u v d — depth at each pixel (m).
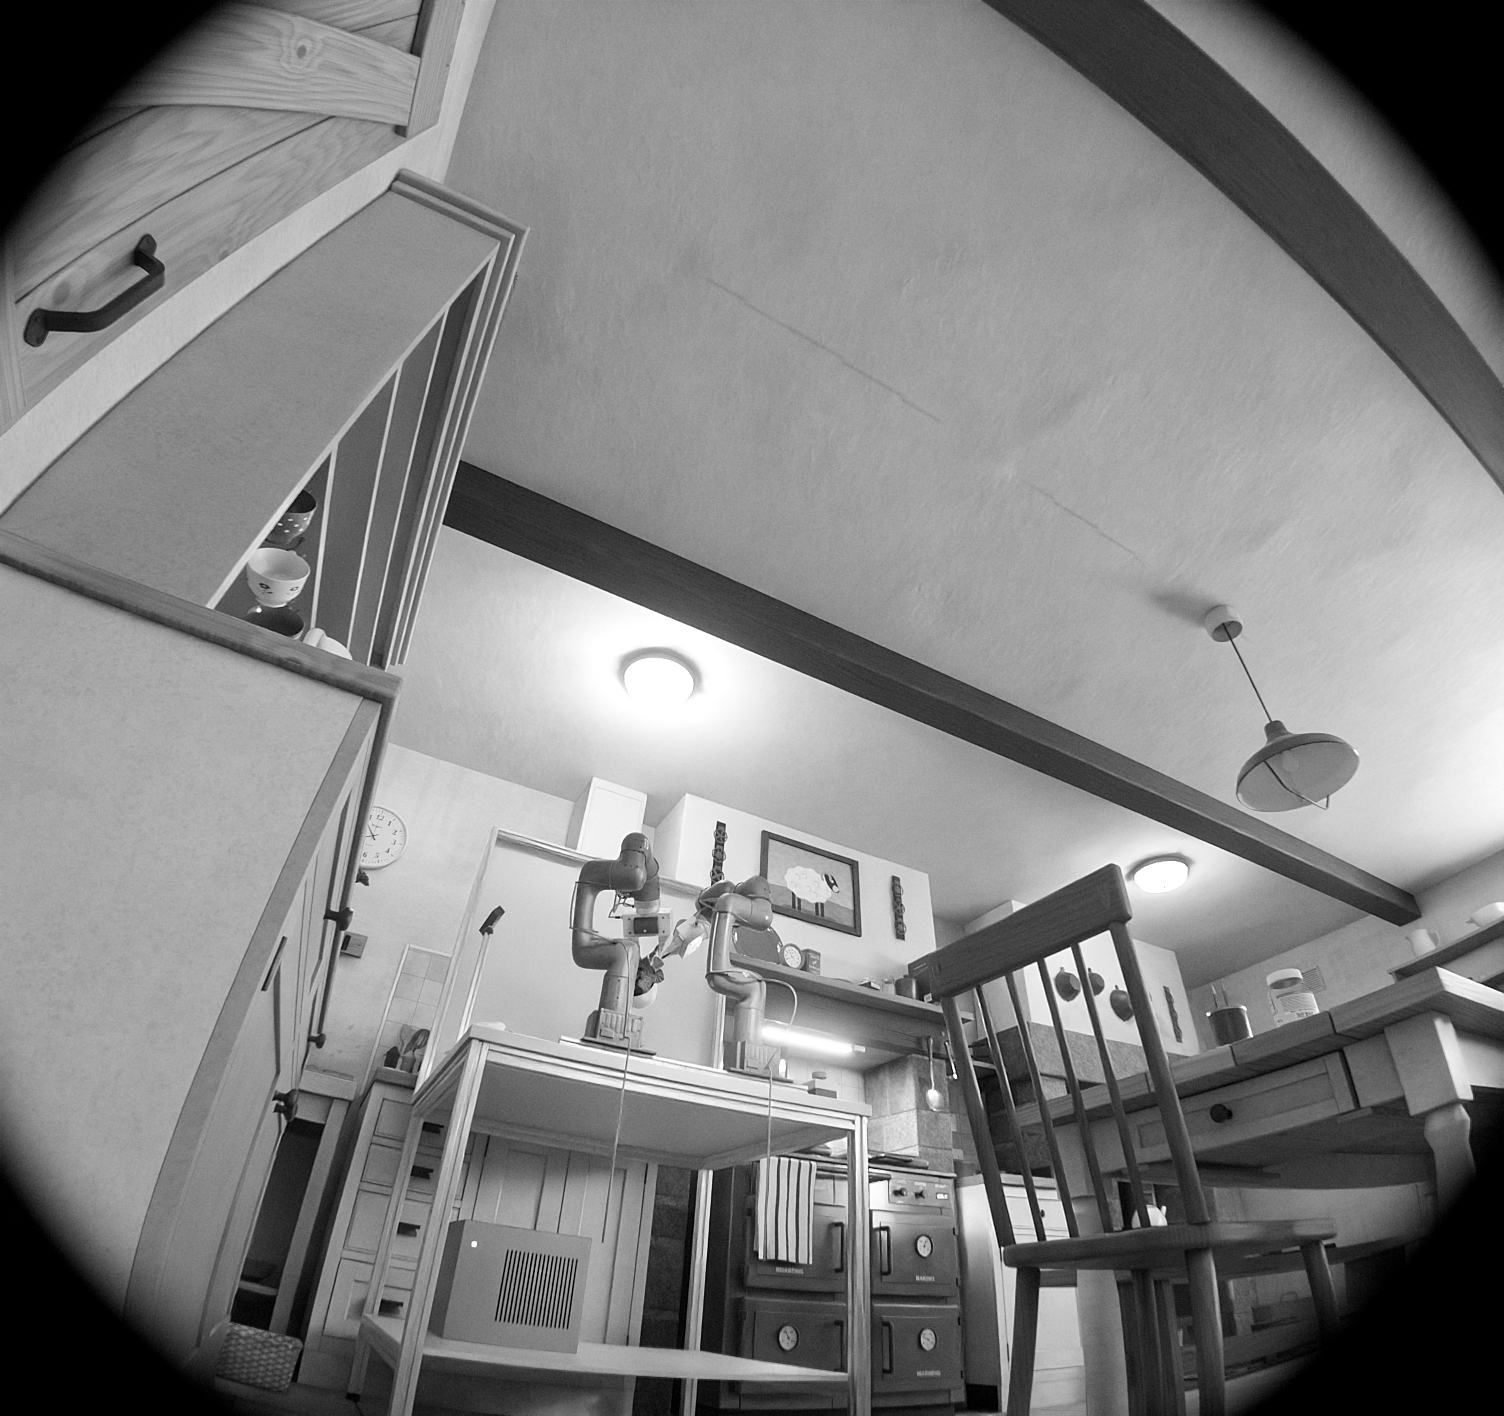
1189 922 4.538
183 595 0.750
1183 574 2.544
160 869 0.594
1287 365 1.954
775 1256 2.363
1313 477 2.209
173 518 0.793
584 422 2.261
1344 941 4.500
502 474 2.416
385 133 1.079
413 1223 2.092
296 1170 2.457
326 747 0.729
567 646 3.003
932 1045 3.522
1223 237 1.726
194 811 0.634
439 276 1.319
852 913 3.787
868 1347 1.545
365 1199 2.069
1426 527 2.292
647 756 3.536
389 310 1.192
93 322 0.560
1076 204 1.715
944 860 4.096
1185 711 3.073
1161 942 4.769
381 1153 2.161
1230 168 1.471
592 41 1.521
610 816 3.599
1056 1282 1.482
